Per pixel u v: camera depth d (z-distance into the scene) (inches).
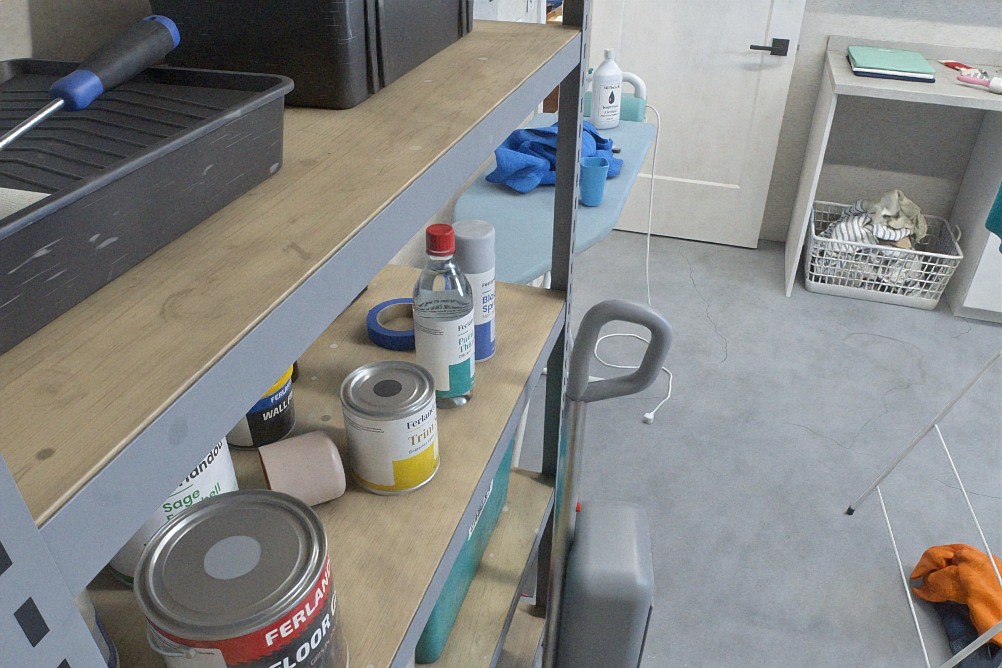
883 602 73.07
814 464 89.86
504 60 33.62
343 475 32.40
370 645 27.53
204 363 13.80
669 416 97.47
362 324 46.11
